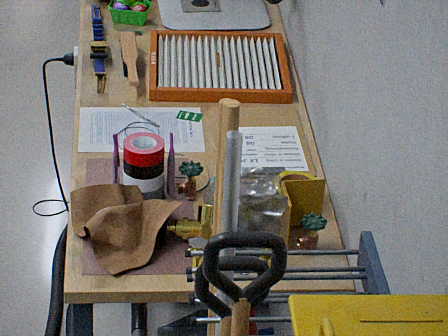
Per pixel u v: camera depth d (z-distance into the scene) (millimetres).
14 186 4191
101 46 3113
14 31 5230
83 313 2337
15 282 3731
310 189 2457
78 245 2415
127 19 3286
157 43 3189
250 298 1727
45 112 4641
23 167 4298
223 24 3291
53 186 4202
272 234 1679
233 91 2930
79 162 2682
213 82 3010
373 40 2175
